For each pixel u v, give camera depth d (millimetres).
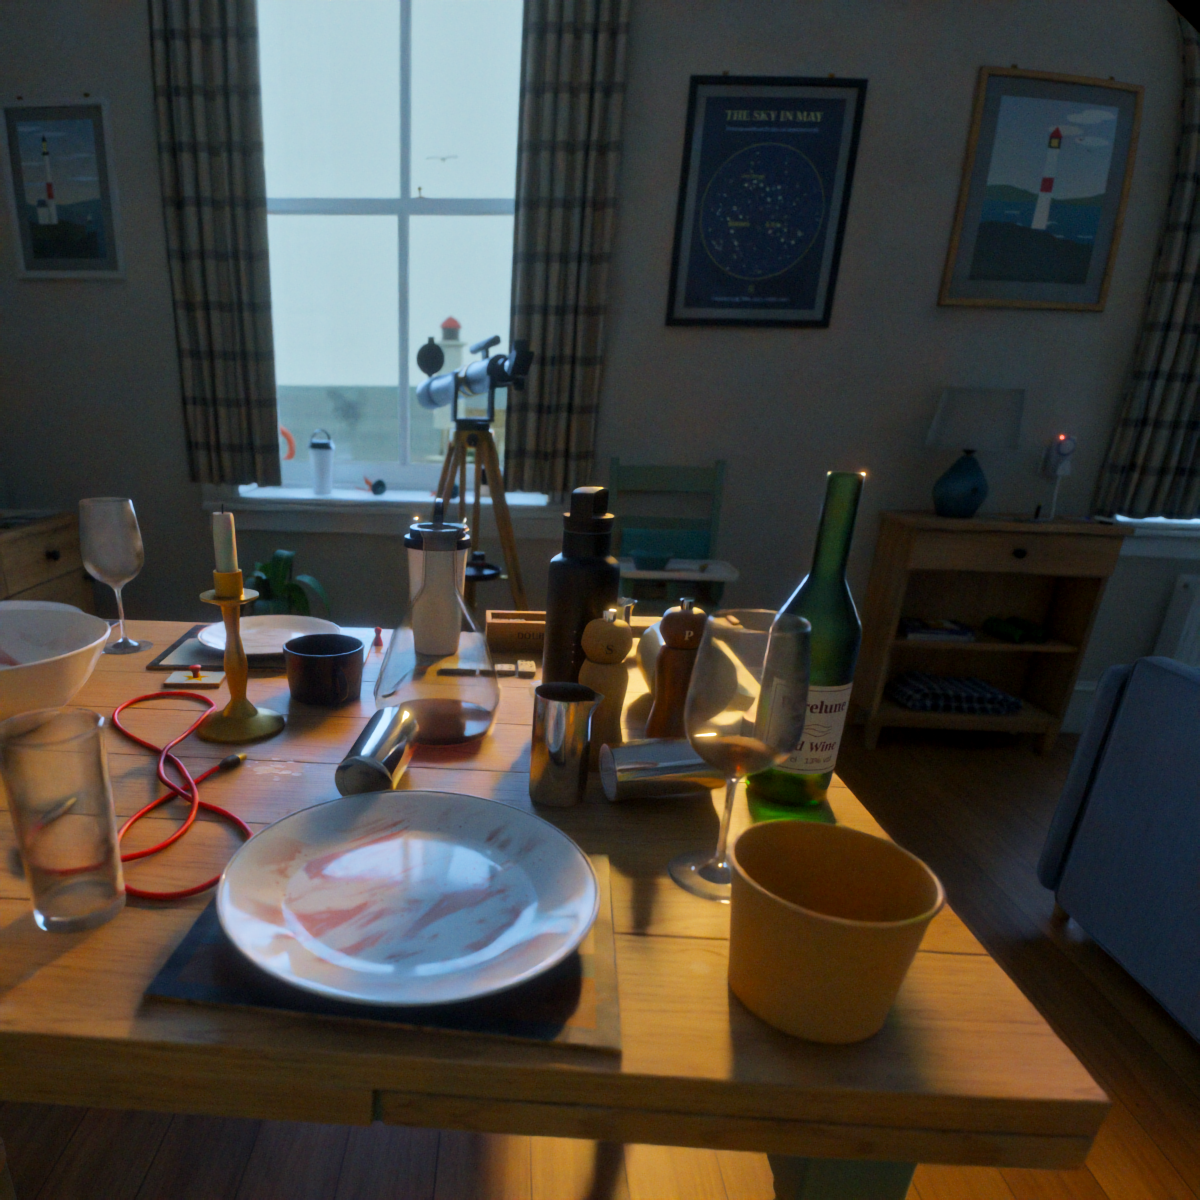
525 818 667
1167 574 2751
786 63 2301
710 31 2286
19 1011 488
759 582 2858
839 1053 470
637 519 2733
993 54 2249
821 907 548
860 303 2517
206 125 2340
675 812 739
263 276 2476
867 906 527
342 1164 1250
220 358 2565
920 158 2364
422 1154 1269
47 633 981
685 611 825
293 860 622
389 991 476
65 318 2691
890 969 452
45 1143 1273
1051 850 1826
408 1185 1219
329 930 549
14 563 2277
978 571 2544
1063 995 1638
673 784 736
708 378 2626
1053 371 2548
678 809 745
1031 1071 459
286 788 769
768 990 481
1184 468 2517
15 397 2797
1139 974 1555
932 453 2663
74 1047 474
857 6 2235
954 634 2659
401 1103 472
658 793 742
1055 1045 477
